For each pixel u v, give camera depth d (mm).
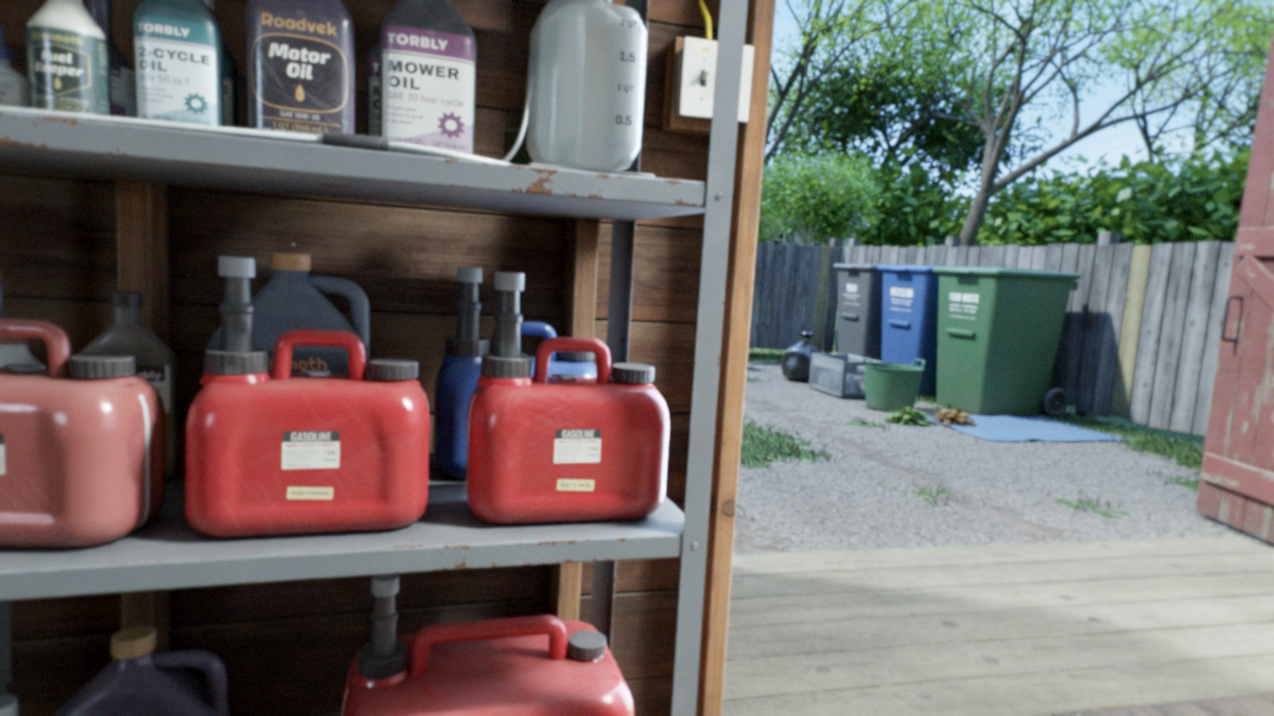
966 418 5144
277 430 813
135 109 974
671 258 1374
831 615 2172
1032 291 5437
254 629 1266
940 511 3220
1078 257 5787
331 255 1223
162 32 816
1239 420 3220
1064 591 2464
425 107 886
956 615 2231
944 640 2074
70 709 1026
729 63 851
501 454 877
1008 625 2193
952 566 2604
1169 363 5110
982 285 5449
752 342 8579
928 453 4248
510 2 1248
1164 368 5141
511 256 1297
